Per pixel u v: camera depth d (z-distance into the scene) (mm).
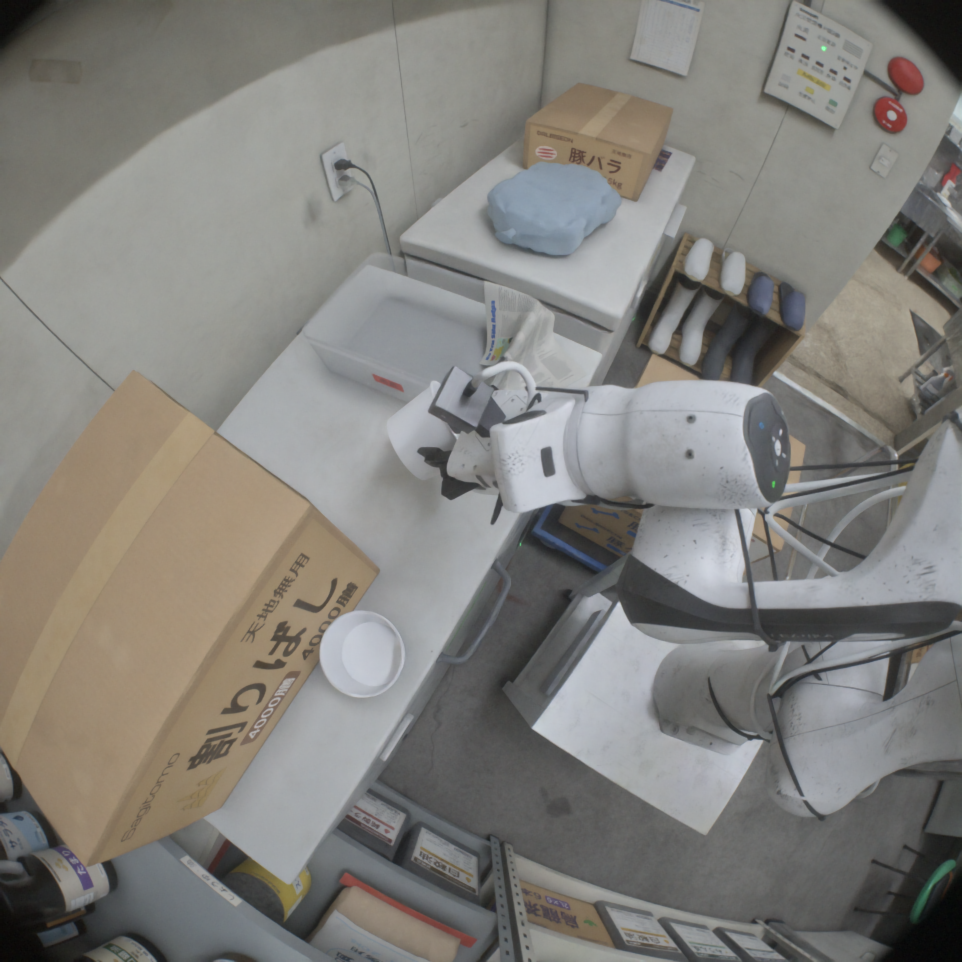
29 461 464
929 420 1368
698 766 551
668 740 574
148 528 352
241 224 644
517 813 1151
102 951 216
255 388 777
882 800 968
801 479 1580
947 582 127
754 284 1305
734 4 621
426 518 665
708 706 466
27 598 320
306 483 694
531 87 1200
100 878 319
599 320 868
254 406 760
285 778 509
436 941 559
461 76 881
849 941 553
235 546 344
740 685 406
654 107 1034
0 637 300
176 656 305
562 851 1086
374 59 634
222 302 705
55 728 268
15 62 138
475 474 388
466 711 1298
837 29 453
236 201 605
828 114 732
